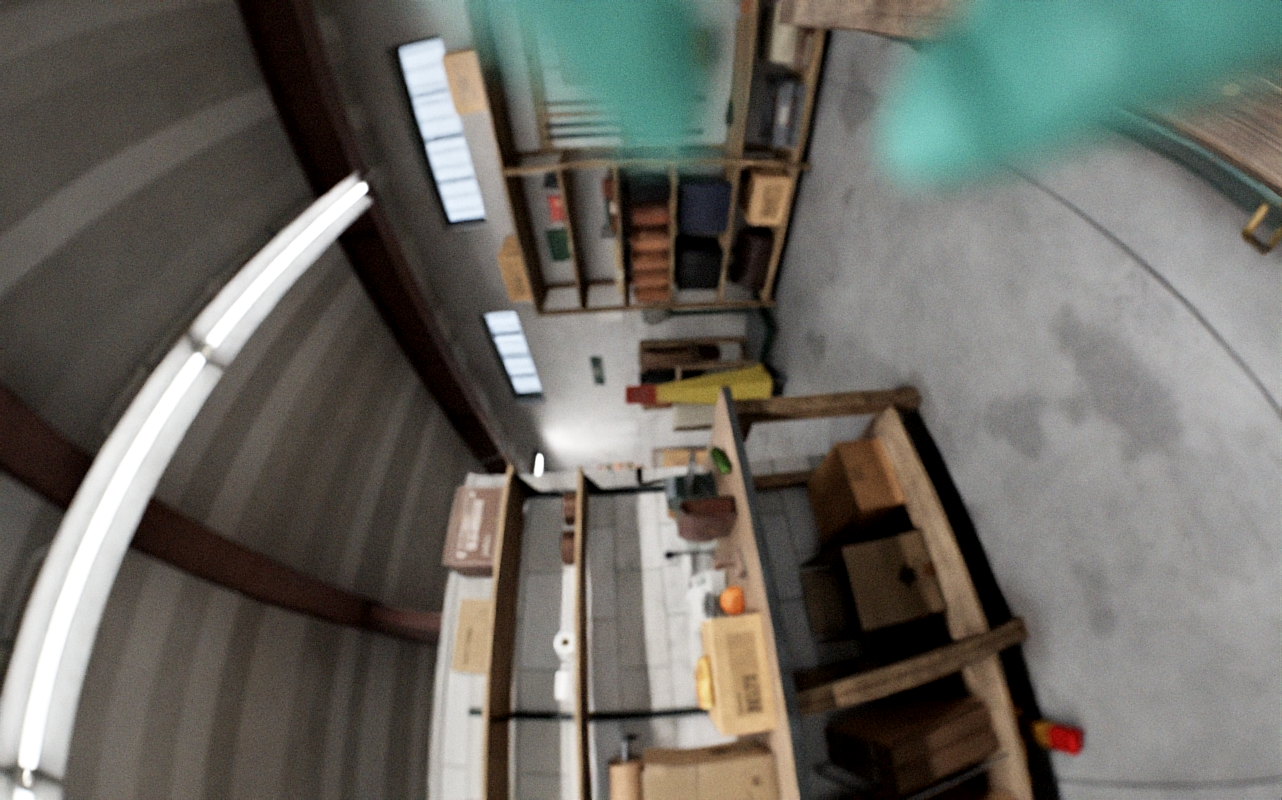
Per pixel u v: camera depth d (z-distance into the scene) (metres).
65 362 0.446
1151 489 0.502
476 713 1.244
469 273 3.030
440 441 3.103
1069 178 0.647
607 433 5.107
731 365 3.471
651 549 1.785
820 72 1.791
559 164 2.064
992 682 0.769
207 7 0.624
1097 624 0.584
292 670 1.181
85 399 0.515
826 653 1.445
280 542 1.321
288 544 1.367
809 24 0.396
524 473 5.497
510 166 2.111
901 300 1.495
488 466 4.119
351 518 1.872
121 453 0.500
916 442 1.452
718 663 0.887
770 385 2.974
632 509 1.919
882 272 1.608
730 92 2.083
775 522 1.867
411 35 1.595
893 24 0.251
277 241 1.058
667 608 1.604
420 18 1.532
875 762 0.800
